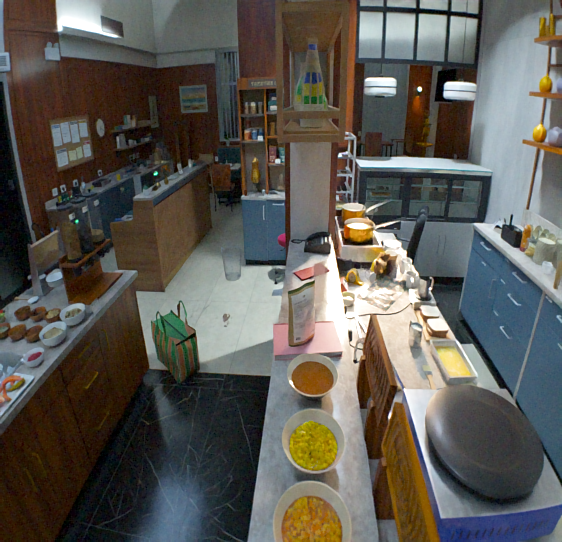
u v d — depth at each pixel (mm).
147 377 3076
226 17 7656
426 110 7208
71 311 2080
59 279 2258
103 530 1890
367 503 892
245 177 4934
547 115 2855
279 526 792
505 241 2951
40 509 1608
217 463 2330
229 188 7484
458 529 844
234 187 7870
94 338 2196
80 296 2328
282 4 1126
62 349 1845
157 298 4325
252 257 5035
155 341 3095
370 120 8251
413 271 2261
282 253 4984
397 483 836
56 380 1809
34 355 1731
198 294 4397
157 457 2361
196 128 8607
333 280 2019
